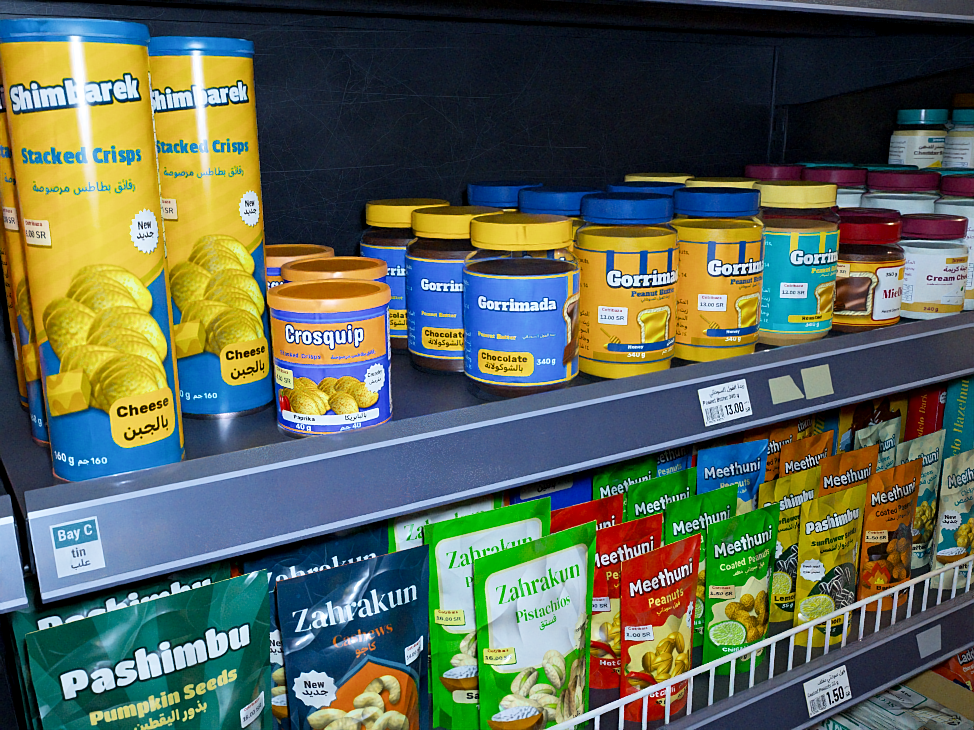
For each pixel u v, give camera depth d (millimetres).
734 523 835
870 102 1378
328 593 671
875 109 1387
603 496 957
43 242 475
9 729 785
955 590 964
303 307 556
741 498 1018
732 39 1206
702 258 714
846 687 870
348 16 938
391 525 794
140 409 504
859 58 1161
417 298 710
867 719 1157
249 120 596
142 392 503
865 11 686
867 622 940
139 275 491
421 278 702
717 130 1234
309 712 676
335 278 624
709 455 1003
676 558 789
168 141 577
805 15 865
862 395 782
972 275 909
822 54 1204
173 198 586
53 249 474
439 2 821
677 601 786
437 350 709
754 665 814
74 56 452
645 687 781
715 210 709
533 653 709
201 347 608
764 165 1118
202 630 591
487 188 794
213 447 569
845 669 873
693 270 720
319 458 546
